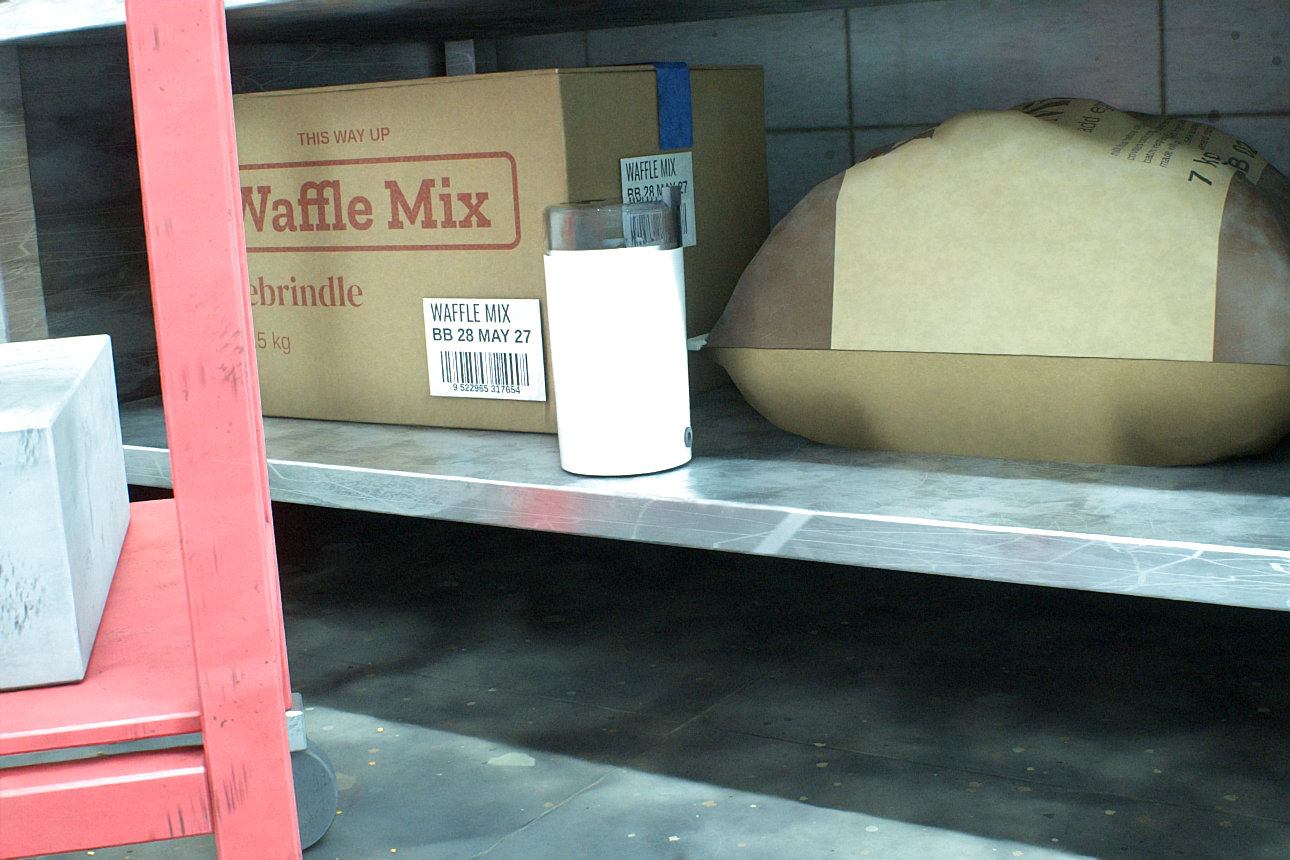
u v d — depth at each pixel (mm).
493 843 973
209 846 987
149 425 1284
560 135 1102
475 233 1150
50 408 631
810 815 987
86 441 709
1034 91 1474
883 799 1003
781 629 1340
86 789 565
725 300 1304
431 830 996
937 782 1023
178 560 793
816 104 1592
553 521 1002
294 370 1262
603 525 982
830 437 1055
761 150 1344
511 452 1101
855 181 1023
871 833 957
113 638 674
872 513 887
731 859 935
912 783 1024
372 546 1676
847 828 966
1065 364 954
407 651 1338
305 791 965
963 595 1401
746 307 1059
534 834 983
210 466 556
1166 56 1404
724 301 1303
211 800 576
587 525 988
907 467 991
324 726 1179
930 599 1396
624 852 952
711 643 1316
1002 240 970
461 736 1147
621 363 993
